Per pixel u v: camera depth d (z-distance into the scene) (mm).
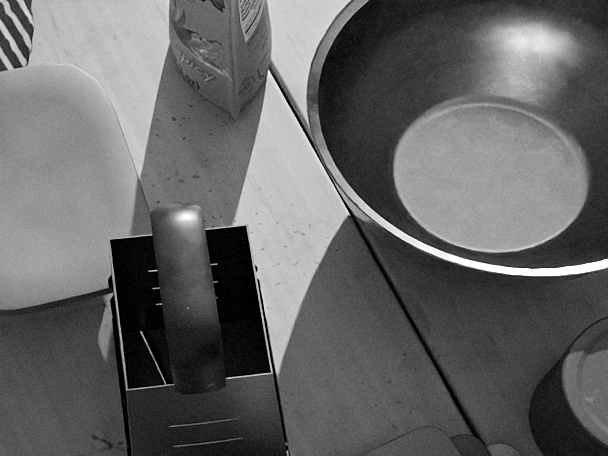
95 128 739
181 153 796
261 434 627
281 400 734
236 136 802
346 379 741
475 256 767
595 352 663
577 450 675
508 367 748
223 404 574
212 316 509
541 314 762
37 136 736
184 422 591
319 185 791
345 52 746
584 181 797
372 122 786
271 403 583
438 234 778
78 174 727
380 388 739
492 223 783
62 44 824
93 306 753
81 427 723
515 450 719
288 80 820
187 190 786
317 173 794
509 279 686
